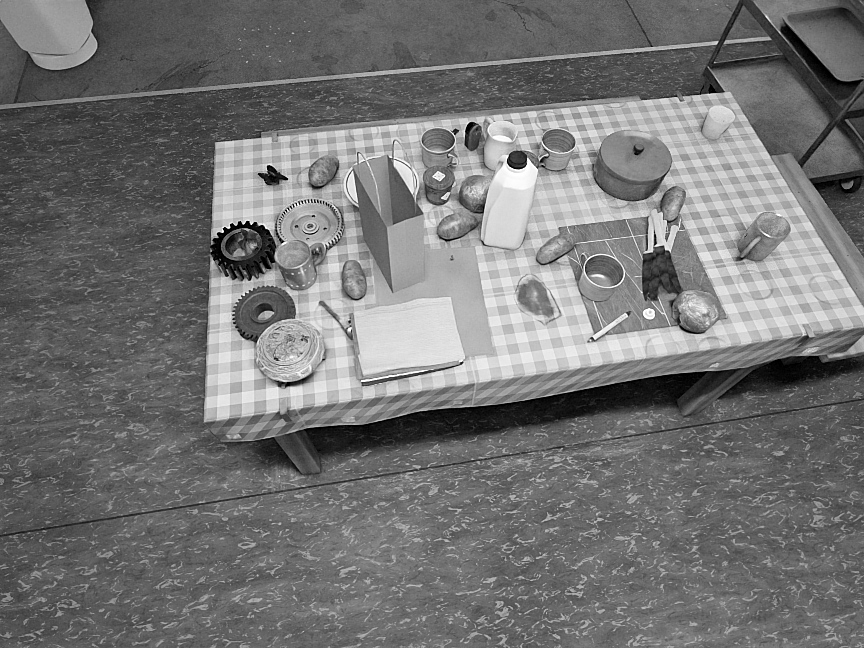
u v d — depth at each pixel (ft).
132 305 6.960
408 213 3.944
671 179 4.852
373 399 3.852
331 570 5.534
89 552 5.571
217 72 9.126
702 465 6.118
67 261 7.261
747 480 6.048
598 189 4.779
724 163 4.958
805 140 7.912
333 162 4.692
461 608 5.393
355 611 5.363
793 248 4.512
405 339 3.983
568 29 9.865
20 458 6.011
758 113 8.167
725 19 10.099
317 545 5.644
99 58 9.239
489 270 4.349
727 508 5.900
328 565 5.555
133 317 6.877
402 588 5.468
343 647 5.216
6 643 5.179
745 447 6.226
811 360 6.771
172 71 9.116
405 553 5.623
